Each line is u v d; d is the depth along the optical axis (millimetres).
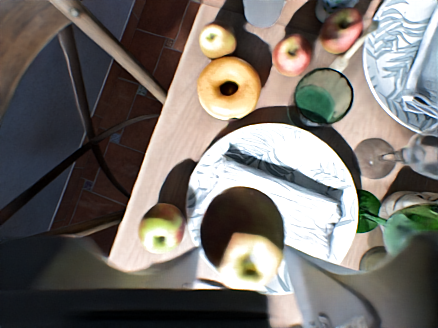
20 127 812
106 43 386
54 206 1089
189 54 373
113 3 1024
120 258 362
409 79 320
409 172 332
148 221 296
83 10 335
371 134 340
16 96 766
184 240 355
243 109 315
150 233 292
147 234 292
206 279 348
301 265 106
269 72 360
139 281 67
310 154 333
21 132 821
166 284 86
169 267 91
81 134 1100
